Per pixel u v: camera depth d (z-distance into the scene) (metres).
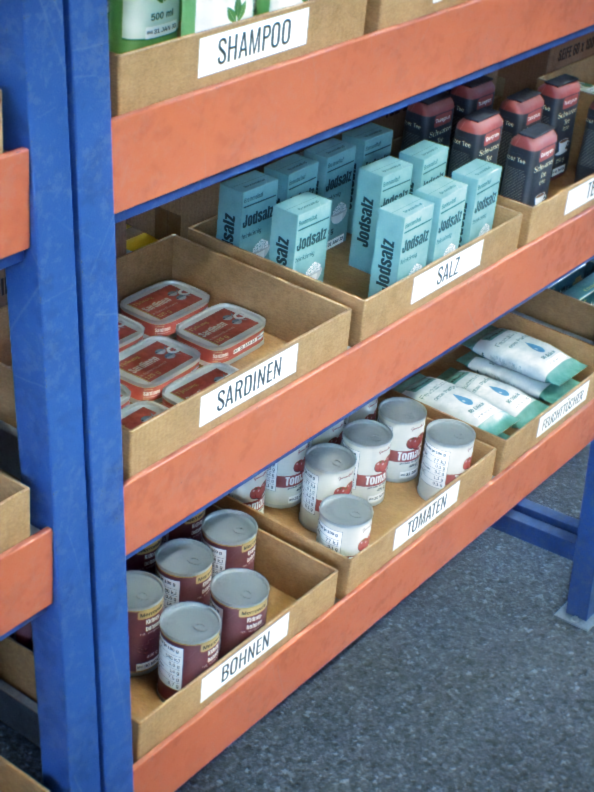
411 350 1.864
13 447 1.543
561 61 2.596
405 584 2.073
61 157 1.233
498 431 2.285
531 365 2.458
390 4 1.582
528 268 2.069
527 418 2.397
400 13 1.605
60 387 1.325
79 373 1.341
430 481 2.174
